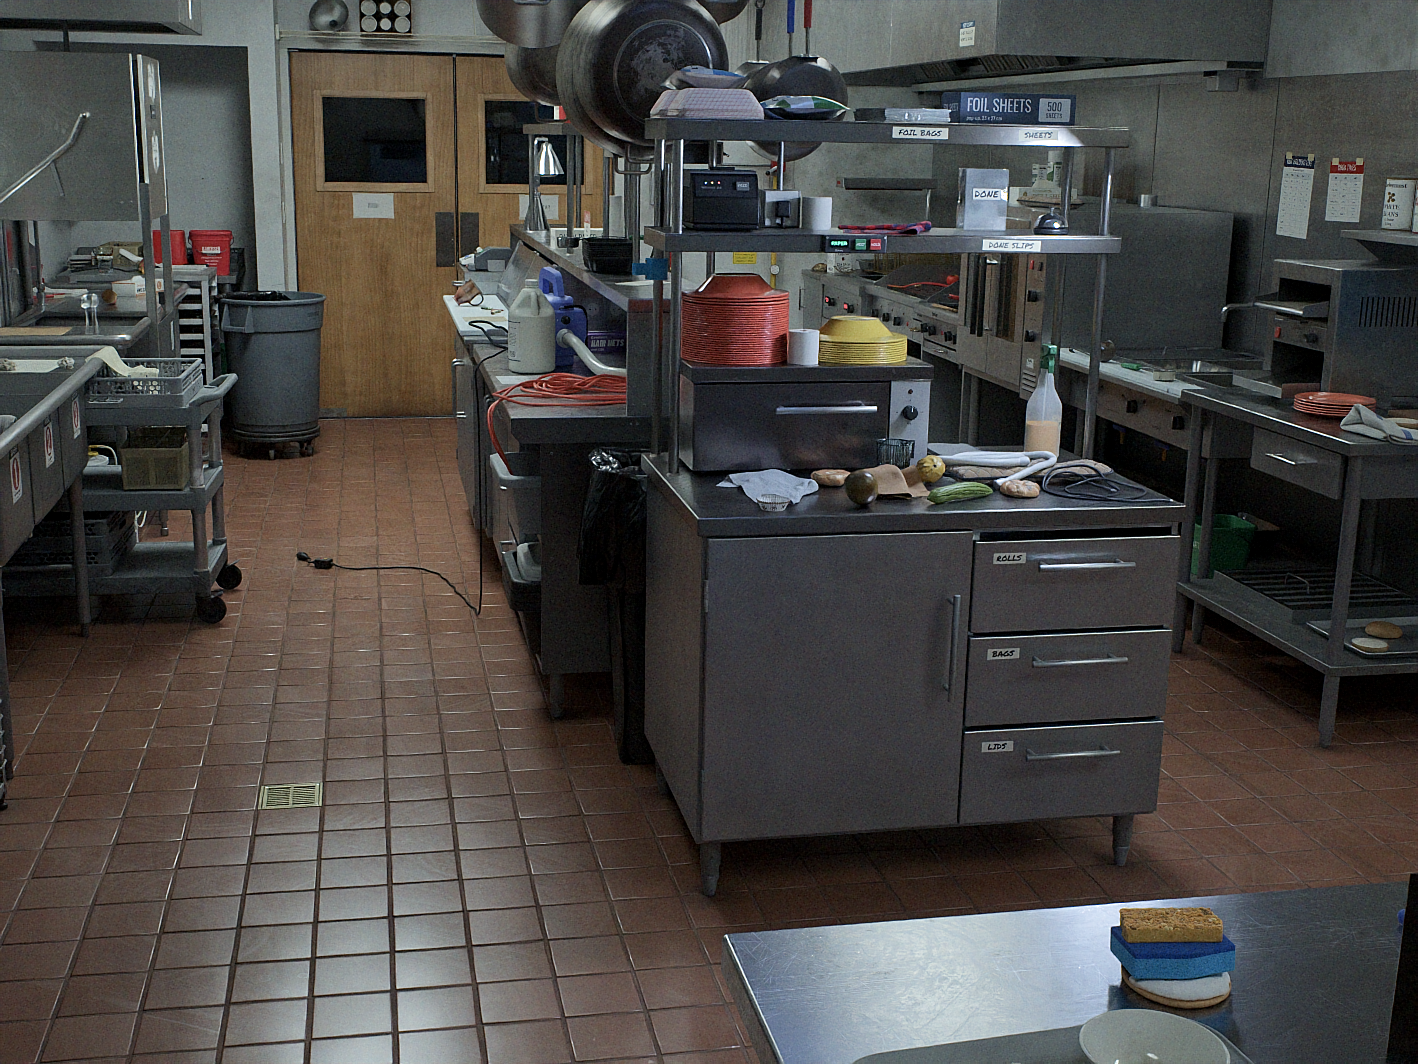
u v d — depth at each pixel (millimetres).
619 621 4404
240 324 8316
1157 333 6598
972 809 3736
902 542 3549
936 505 3608
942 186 9966
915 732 3662
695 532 3468
